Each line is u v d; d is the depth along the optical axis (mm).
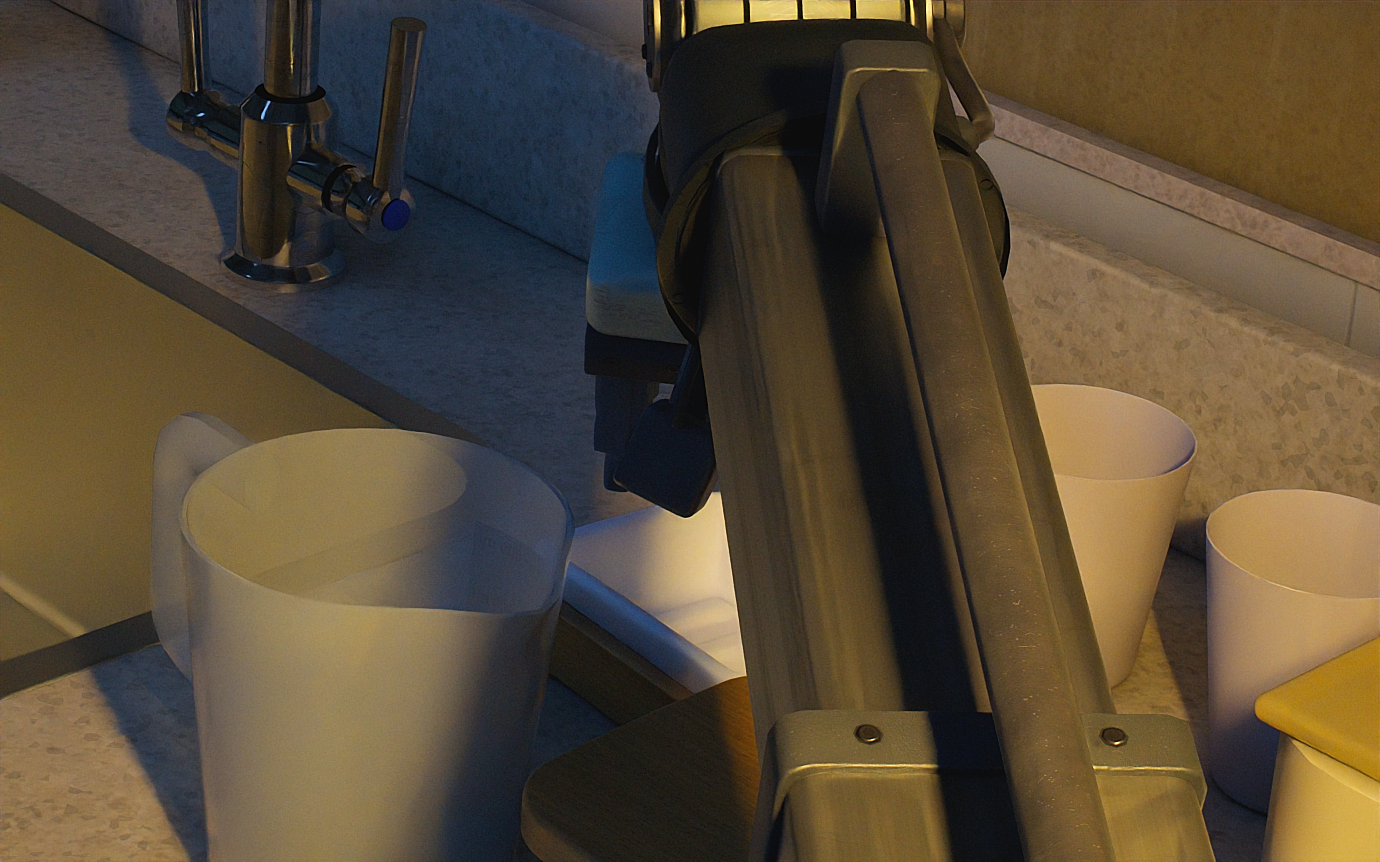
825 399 731
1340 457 1242
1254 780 1128
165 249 1518
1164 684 1212
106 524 1527
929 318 686
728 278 784
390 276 1506
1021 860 615
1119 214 1345
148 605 1512
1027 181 1377
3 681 1161
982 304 763
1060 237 1332
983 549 630
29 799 1097
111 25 1776
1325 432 1245
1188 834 624
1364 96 1259
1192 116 1319
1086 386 1227
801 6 876
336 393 1391
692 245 824
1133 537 1171
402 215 1440
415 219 1568
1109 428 1228
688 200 818
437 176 1599
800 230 780
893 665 666
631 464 915
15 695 1155
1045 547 698
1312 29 1271
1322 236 1270
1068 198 1363
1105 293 1310
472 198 1583
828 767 629
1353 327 1271
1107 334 1313
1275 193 1297
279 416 1421
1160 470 1214
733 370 772
